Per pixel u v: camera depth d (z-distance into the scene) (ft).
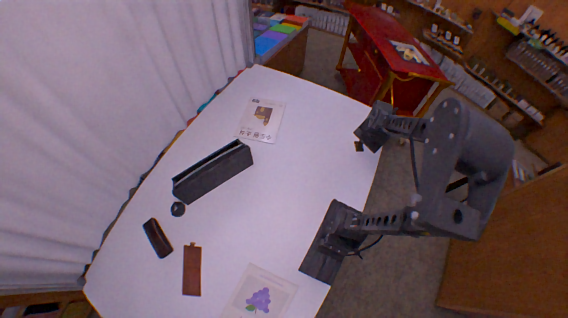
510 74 5.317
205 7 2.040
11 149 0.759
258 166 2.605
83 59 1.106
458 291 2.949
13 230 0.827
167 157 2.647
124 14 1.207
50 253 1.224
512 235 2.246
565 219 1.311
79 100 1.230
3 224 0.743
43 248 1.152
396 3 6.635
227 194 2.413
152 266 1.924
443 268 3.859
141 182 2.664
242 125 2.903
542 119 5.131
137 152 2.207
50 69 0.864
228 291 1.865
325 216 2.196
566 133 4.054
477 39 5.433
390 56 3.495
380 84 3.994
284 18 5.473
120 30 1.298
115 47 1.339
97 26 1.061
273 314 1.739
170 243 2.083
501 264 2.213
